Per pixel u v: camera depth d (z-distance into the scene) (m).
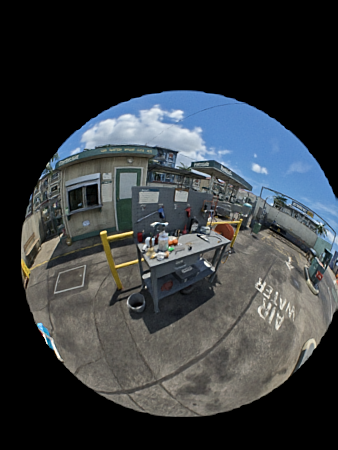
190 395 0.402
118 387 0.309
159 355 0.821
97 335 0.782
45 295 0.682
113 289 1.420
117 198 2.559
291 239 6.699
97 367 0.424
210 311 1.396
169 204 1.143
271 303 1.521
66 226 1.848
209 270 1.704
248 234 4.880
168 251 0.987
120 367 0.566
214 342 1.010
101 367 0.455
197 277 1.538
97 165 1.605
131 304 1.230
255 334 1.053
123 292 1.428
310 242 4.916
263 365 0.591
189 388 0.493
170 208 1.181
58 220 2.353
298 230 5.862
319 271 1.607
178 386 0.512
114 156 1.741
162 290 1.241
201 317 1.307
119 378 0.433
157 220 1.169
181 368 0.717
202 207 1.397
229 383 0.499
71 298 1.004
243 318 1.301
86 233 2.432
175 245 1.096
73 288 1.155
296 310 1.273
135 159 2.163
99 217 2.508
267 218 8.344
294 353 0.474
